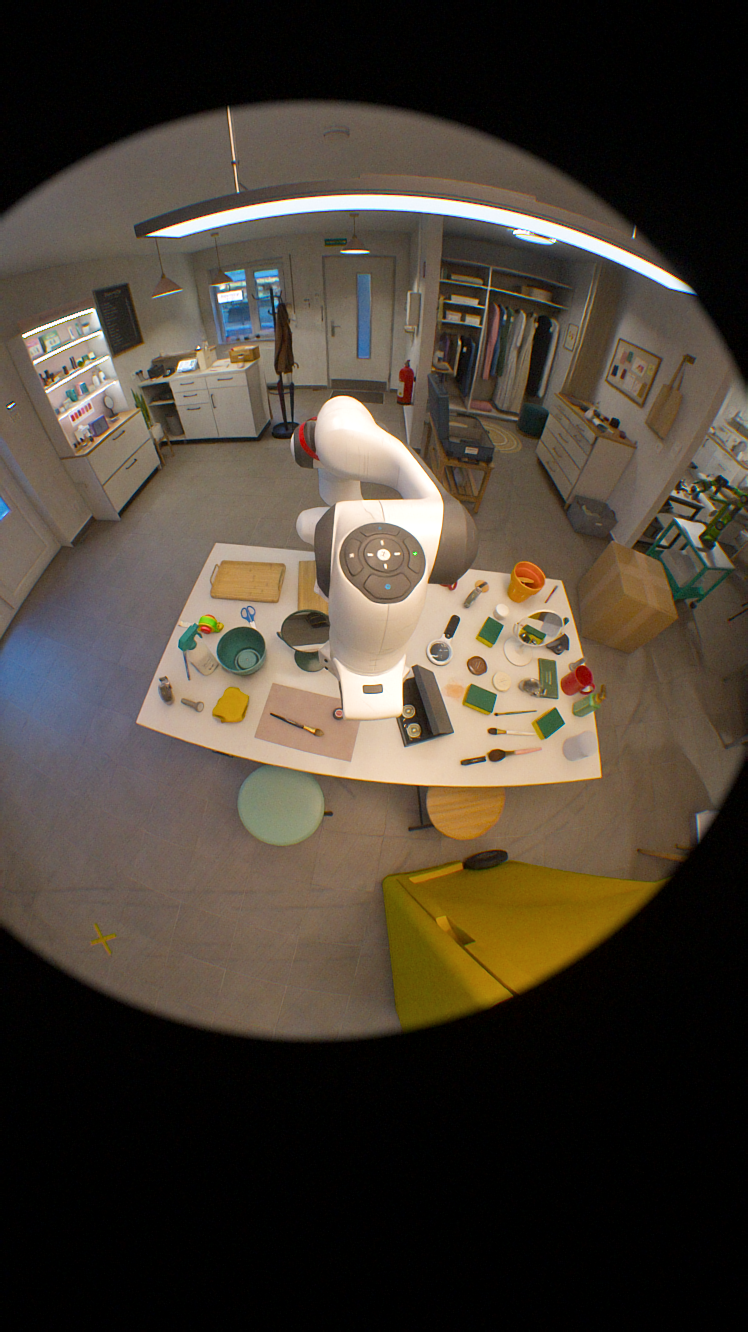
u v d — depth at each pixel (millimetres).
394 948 727
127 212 1022
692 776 928
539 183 622
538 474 3000
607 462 2049
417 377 2615
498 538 2393
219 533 2602
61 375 1962
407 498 422
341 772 815
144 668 1849
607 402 2153
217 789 1387
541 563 2196
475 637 1058
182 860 1127
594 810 1050
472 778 757
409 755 829
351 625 260
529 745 787
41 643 1972
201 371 3011
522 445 3426
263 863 1137
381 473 460
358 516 303
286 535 2533
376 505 328
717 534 1295
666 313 1075
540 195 746
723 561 1294
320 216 1983
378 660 304
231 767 1465
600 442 1946
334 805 1323
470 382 3702
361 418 462
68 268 1605
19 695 1680
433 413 2238
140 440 2899
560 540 2344
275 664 1052
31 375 1634
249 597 1202
